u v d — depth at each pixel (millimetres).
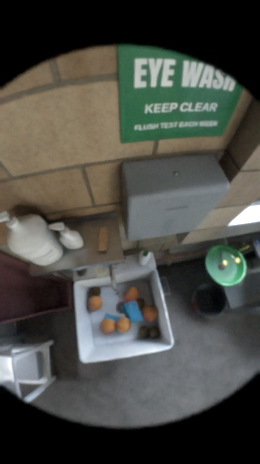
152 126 368
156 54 228
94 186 534
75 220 695
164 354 1610
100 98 297
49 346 1650
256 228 955
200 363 1559
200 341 1644
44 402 1412
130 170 445
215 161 456
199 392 1441
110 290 1348
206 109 339
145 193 416
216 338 1647
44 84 252
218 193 441
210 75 265
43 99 277
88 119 333
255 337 1621
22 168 415
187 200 451
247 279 1696
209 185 424
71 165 445
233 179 461
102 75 261
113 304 1306
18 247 474
